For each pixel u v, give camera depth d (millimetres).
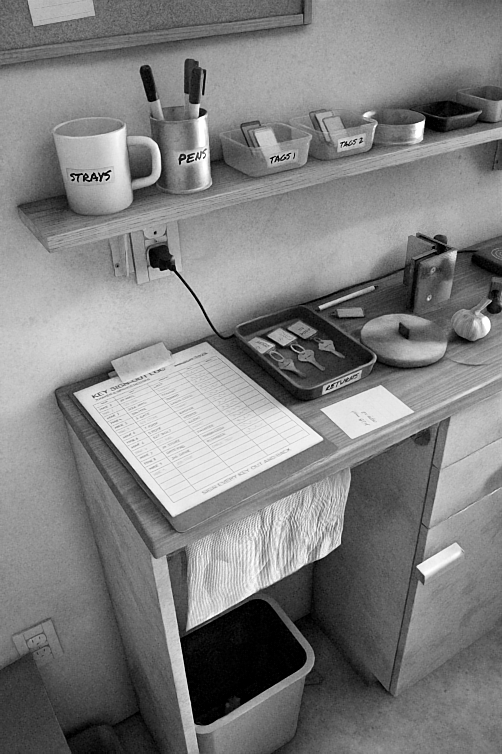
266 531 921
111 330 948
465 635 1478
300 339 1025
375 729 1449
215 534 873
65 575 1142
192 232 940
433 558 1169
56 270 858
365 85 973
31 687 1109
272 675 1484
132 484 788
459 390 920
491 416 1033
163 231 907
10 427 937
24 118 745
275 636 1397
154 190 814
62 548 1107
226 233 972
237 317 1063
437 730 1443
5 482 978
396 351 971
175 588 1328
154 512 751
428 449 1034
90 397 917
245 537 899
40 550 1082
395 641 1339
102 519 984
